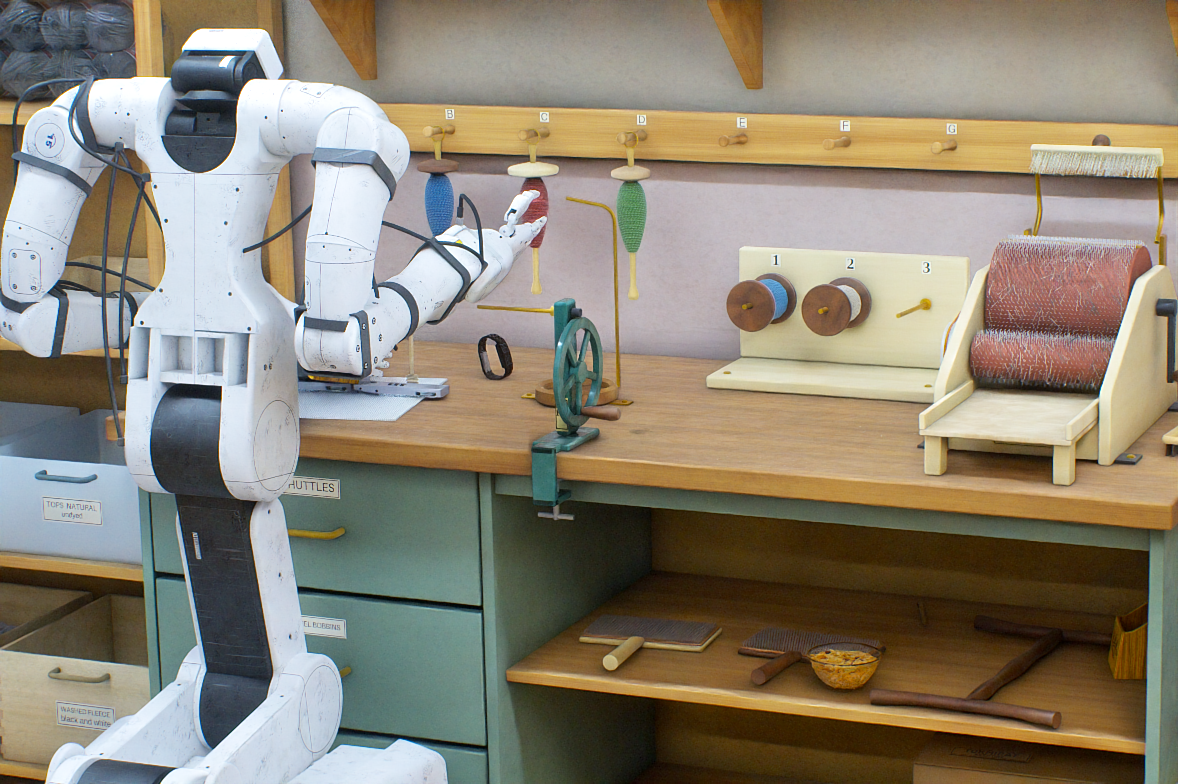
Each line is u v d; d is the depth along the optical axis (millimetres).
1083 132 4308
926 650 4271
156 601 4428
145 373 3911
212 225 3824
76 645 5102
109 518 4723
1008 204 4418
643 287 4701
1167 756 3857
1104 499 3714
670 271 4675
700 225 4636
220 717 4018
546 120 4667
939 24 4403
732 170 4594
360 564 4255
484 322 4835
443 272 3940
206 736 4044
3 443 4926
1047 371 3996
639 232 4577
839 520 3939
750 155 4535
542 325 4791
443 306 3958
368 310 3738
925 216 4477
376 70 4791
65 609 5137
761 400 4338
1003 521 3842
